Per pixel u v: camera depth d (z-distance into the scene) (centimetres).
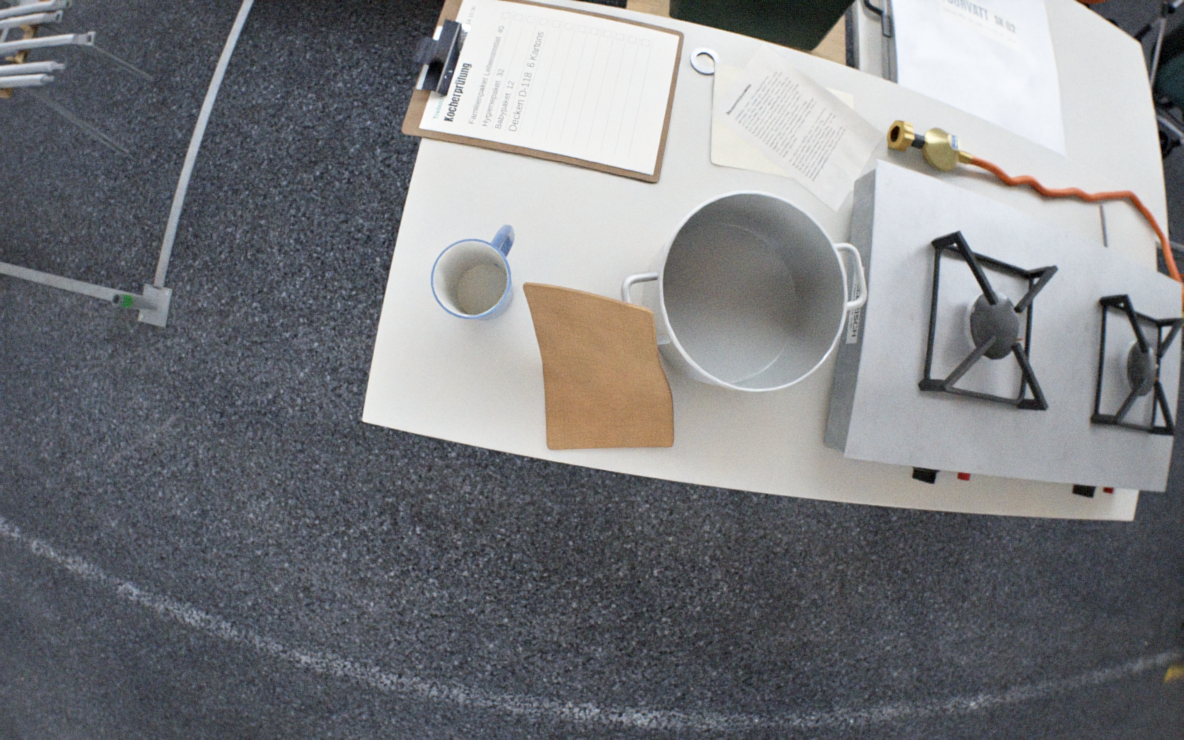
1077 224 60.0
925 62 84.7
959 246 47.1
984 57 85.0
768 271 59.0
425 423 58.3
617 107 60.2
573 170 60.1
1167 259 56.9
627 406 57.1
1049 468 49.4
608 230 59.7
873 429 49.8
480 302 58.6
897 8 85.5
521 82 60.4
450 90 60.4
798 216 49.4
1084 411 49.8
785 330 58.6
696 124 60.5
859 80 61.1
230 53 138.3
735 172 60.2
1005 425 49.7
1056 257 51.0
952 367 50.2
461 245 49.9
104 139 124.1
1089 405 49.8
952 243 47.8
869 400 50.0
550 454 58.1
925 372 49.4
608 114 60.1
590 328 51.3
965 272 50.9
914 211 51.3
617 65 60.6
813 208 59.9
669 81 60.4
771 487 57.8
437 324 59.0
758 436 58.2
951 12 85.6
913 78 84.4
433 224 59.7
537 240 59.6
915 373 50.2
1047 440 49.6
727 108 60.5
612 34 60.9
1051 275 46.2
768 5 79.0
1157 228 58.6
